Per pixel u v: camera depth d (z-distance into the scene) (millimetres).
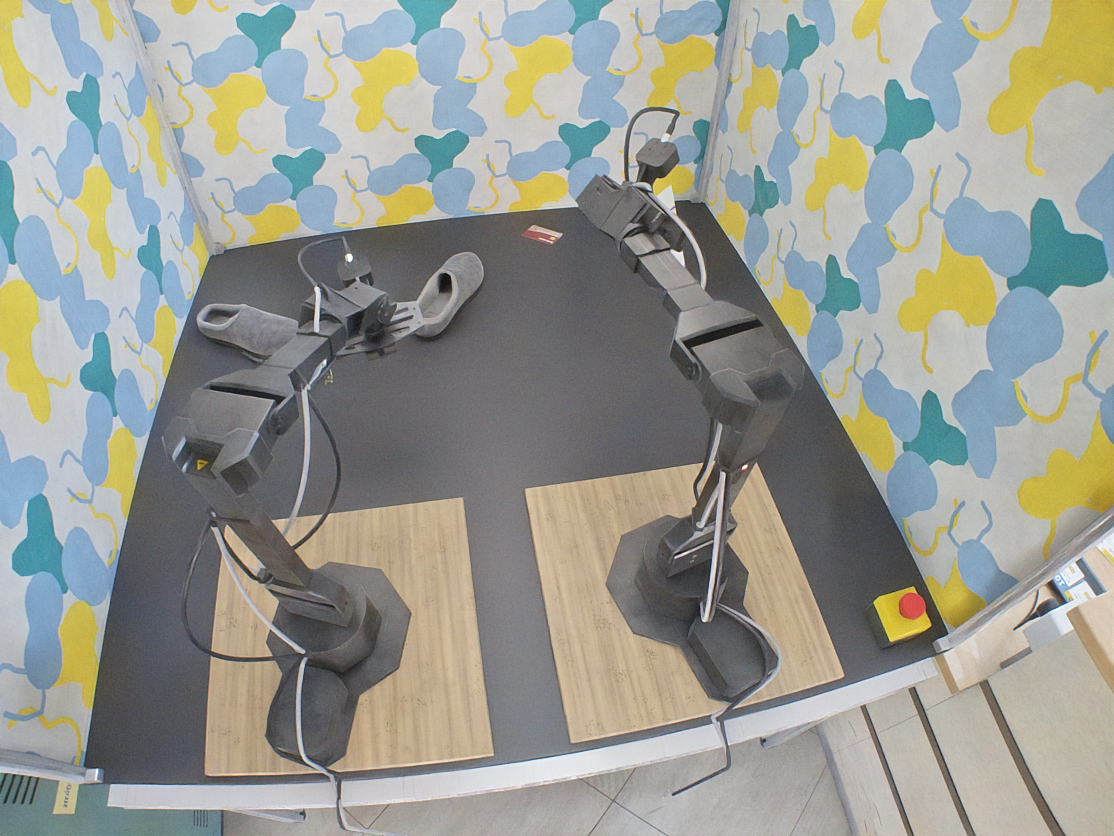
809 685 776
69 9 793
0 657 574
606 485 995
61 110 786
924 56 710
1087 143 502
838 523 962
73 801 766
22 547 652
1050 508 623
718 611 798
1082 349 556
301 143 1293
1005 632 928
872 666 801
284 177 1348
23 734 581
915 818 1036
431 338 1221
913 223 822
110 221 957
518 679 802
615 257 1422
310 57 1145
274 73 1152
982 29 597
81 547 790
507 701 782
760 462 1043
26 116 702
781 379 550
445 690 776
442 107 1299
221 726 721
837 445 1068
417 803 1378
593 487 992
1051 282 587
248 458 485
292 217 1435
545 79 1289
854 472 1029
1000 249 660
